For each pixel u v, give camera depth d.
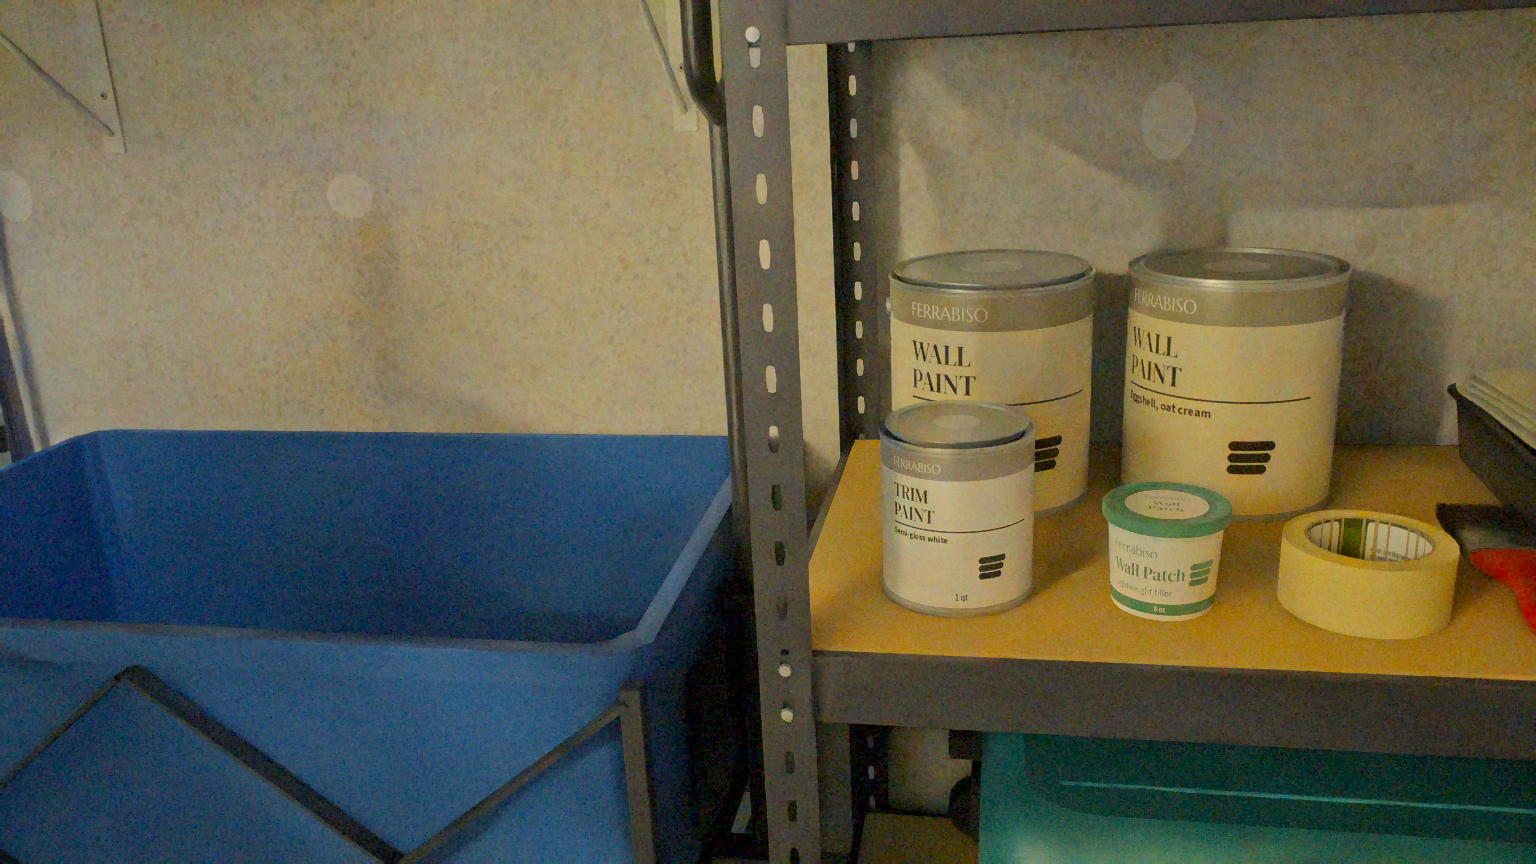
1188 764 0.927
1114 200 1.157
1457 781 0.890
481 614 1.356
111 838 0.968
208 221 1.336
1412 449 1.120
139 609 1.433
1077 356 0.988
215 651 0.874
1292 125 1.109
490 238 1.283
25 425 1.463
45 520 1.313
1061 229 1.174
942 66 1.149
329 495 1.348
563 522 1.304
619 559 1.305
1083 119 1.140
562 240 1.269
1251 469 0.963
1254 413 0.949
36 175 1.357
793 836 0.852
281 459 1.347
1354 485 1.042
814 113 1.183
